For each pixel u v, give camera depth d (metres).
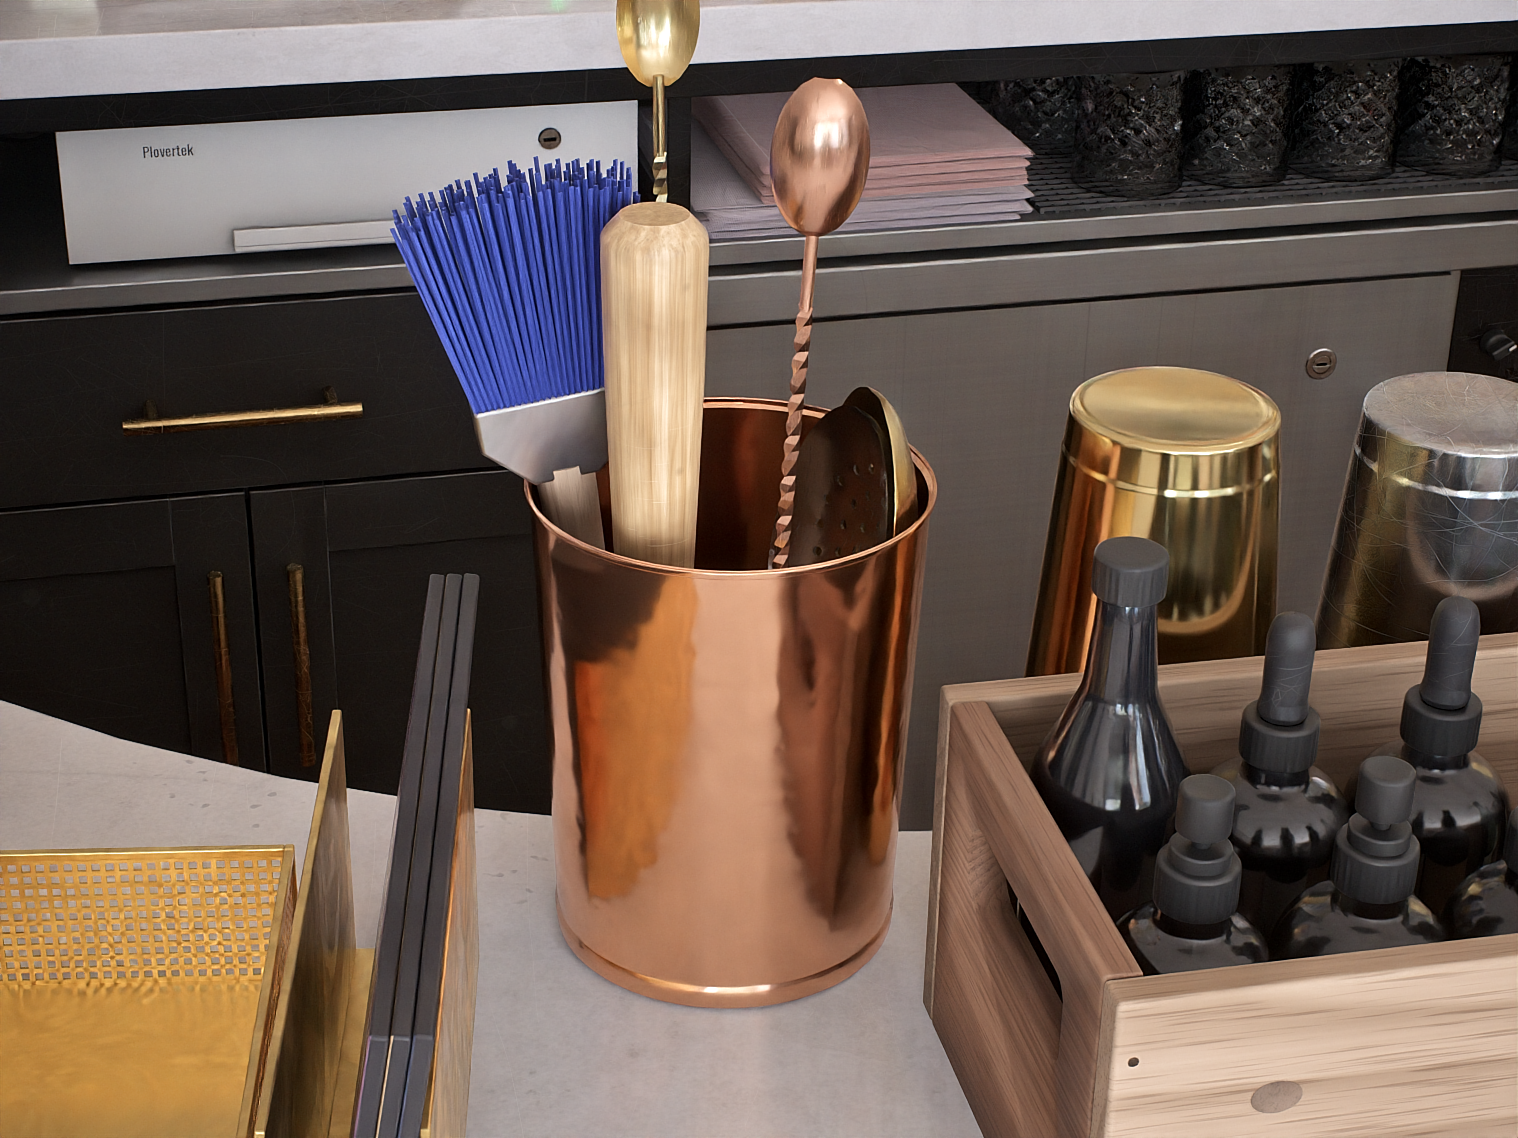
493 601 2.076
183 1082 0.794
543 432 0.794
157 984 0.837
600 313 0.778
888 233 2.006
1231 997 0.656
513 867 0.904
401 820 0.688
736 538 0.885
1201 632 0.812
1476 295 2.168
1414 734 0.765
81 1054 0.805
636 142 1.955
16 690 2.013
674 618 0.767
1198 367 2.122
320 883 0.754
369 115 1.899
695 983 0.830
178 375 1.923
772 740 0.787
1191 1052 0.661
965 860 0.775
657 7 0.815
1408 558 0.834
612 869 0.822
